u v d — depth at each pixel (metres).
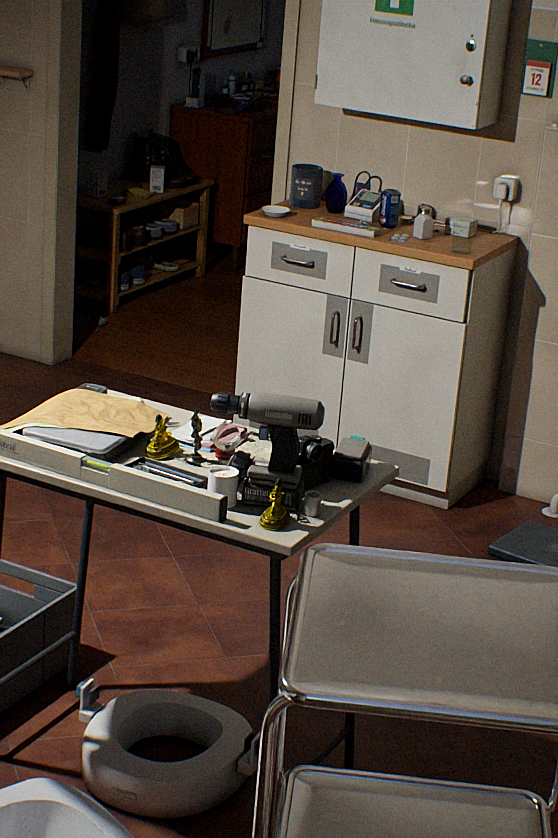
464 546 4.950
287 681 2.317
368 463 3.404
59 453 3.268
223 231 7.597
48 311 6.177
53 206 6.028
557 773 2.824
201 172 7.566
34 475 3.295
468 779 3.743
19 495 5.073
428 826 2.783
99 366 6.275
